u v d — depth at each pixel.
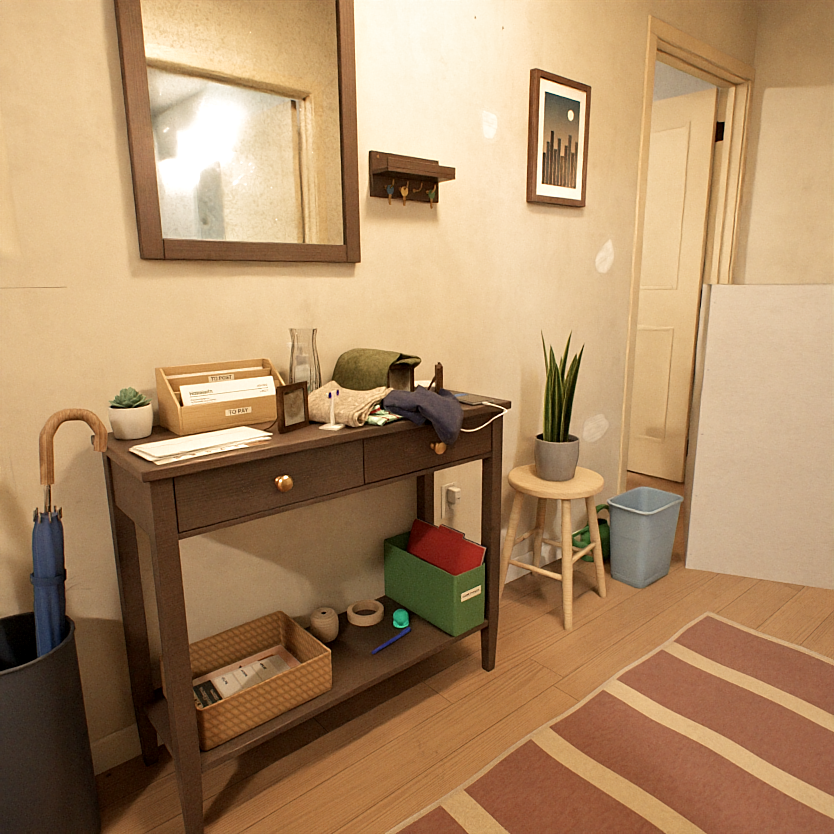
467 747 1.505
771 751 1.479
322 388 1.458
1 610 1.255
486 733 1.551
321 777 1.417
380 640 1.658
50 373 1.243
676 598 2.203
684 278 3.243
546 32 1.999
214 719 1.266
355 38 1.561
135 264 1.313
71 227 1.226
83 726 1.211
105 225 1.264
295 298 1.570
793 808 1.319
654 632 1.991
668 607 2.142
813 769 1.424
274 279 1.524
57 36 1.161
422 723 1.588
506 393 2.158
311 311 1.606
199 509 1.139
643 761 1.452
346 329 1.685
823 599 2.188
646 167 2.468
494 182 1.956
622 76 2.294
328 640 1.657
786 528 2.271
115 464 1.255
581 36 2.111
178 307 1.385
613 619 2.069
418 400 1.408
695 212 3.151
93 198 1.242
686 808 1.322
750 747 1.493
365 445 1.366
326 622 1.633
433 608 1.718
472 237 1.933
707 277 3.196
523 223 2.074
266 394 1.428
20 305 1.192
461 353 1.984
